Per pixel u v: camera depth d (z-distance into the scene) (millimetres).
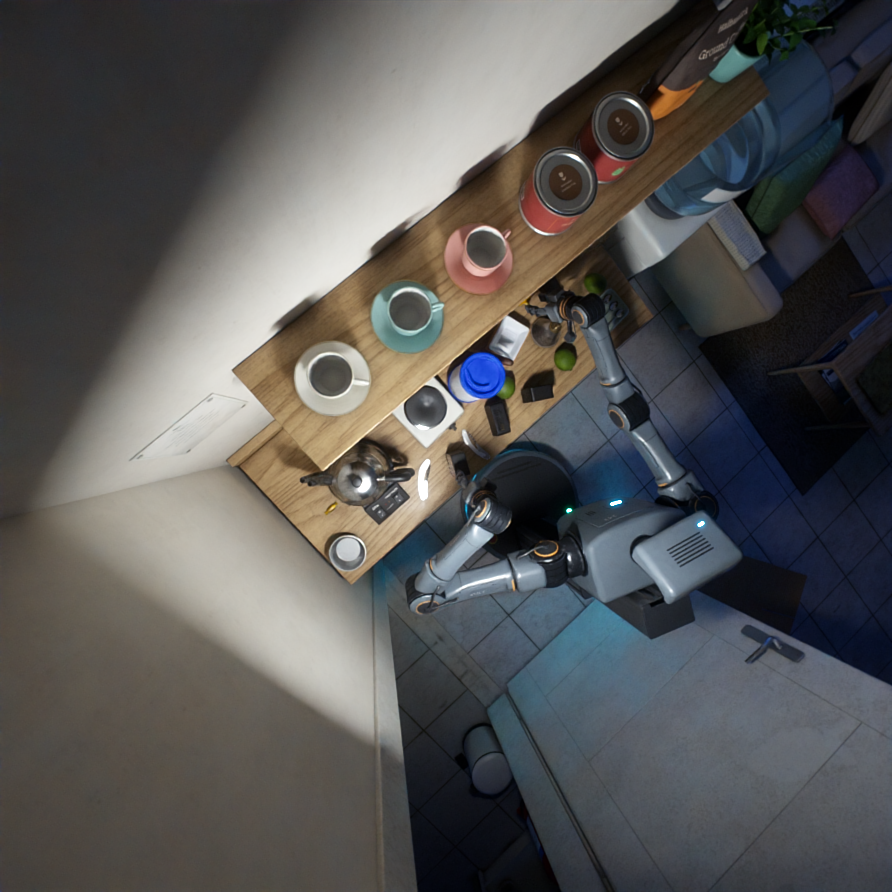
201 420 757
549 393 1389
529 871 2413
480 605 2399
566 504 2182
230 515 1090
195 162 281
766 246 2113
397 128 420
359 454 1182
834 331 2713
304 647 912
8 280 255
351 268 665
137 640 555
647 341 2501
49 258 263
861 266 2733
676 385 2545
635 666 1947
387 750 854
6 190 212
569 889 1453
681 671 1774
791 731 1356
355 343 690
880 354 2266
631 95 680
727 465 2628
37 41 172
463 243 707
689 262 2081
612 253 1617
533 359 1474
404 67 350
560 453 2440
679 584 947
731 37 634
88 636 500
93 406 452
